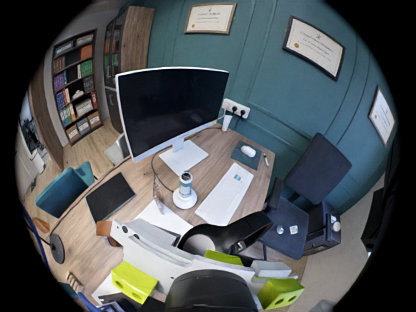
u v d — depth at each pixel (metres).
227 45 0.641
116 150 0.931
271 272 0.069
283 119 0.760
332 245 0.522
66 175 0.311
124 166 0.540
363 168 0.422
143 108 0.330
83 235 0.237
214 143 0.812
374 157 0.291
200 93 0.490
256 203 0.549
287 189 1.054
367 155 0.361
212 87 0.521
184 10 0.504
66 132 1.104
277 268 0.073
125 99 0.262
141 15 0.479
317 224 0.700
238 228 0.150
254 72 0.680
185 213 0.458
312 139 0.625
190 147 0.722
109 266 0.211
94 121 1.602
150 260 0.057
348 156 0.523
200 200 0.513
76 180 0.385
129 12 0.343
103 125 1.846
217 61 0.761
